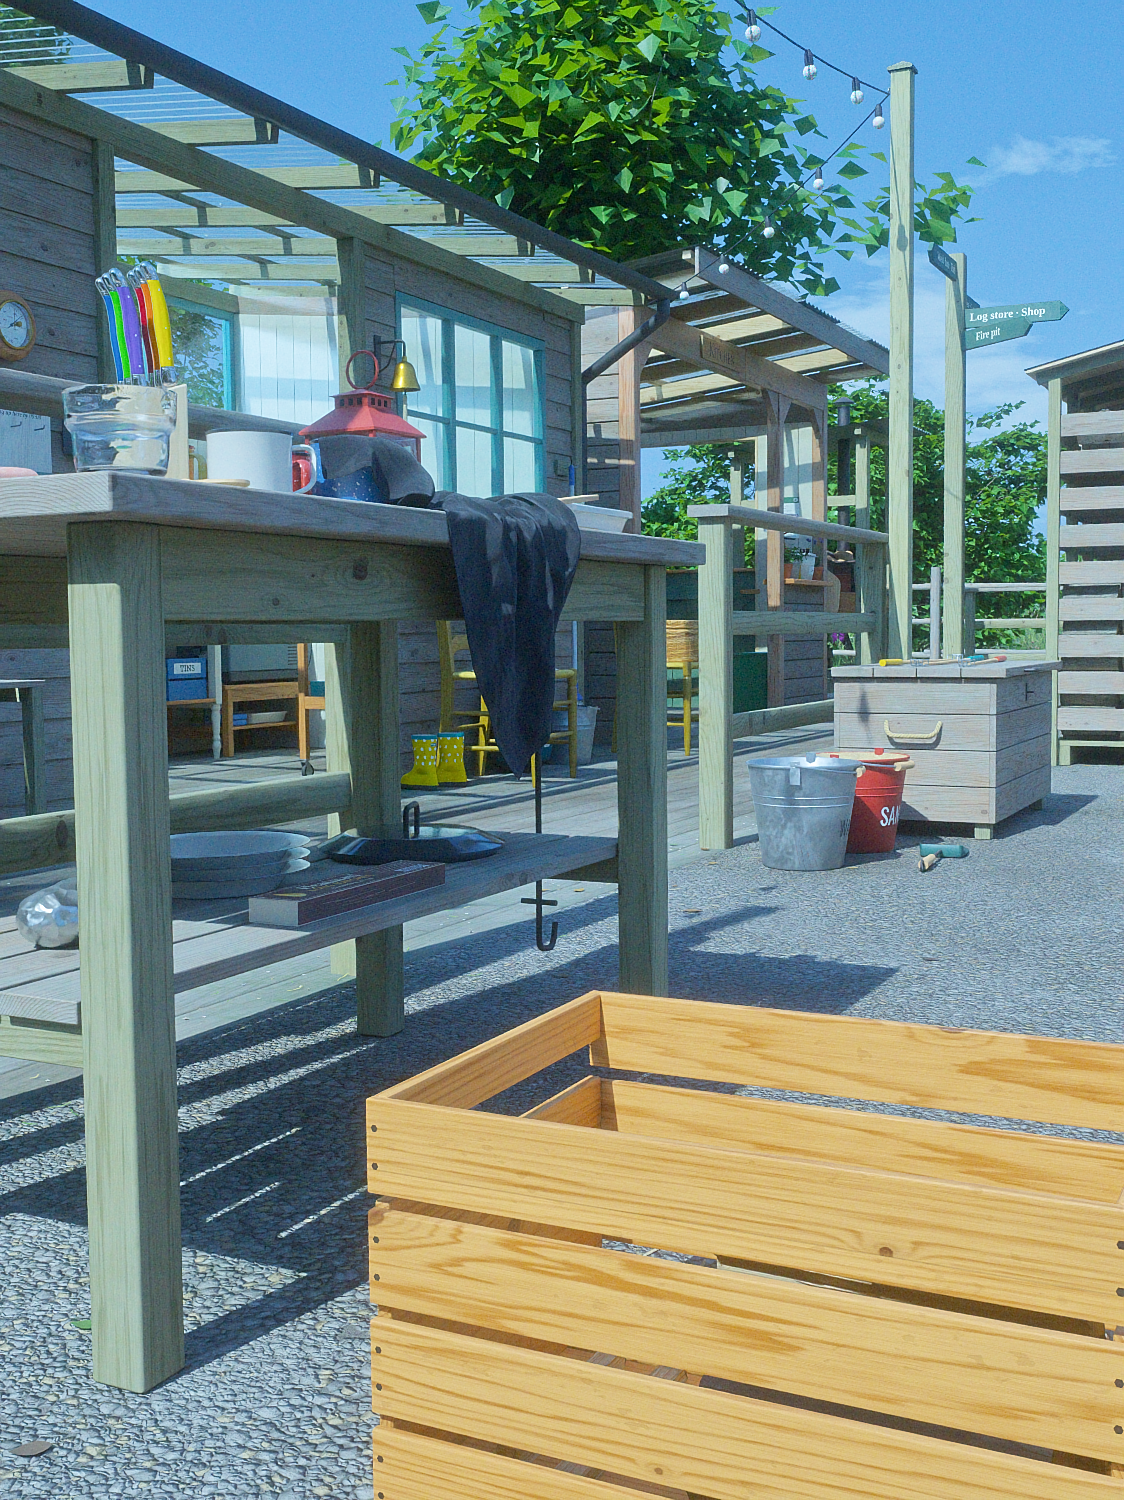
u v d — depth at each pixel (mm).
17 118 4549
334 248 7001
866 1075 1288
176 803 2421
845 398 12920
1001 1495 904
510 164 31280
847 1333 939
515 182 31219
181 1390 1299
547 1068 2246
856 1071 1292
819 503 11418
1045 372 6903
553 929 2483
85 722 1267
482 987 2761
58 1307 1462
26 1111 2066
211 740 8530
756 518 4568
